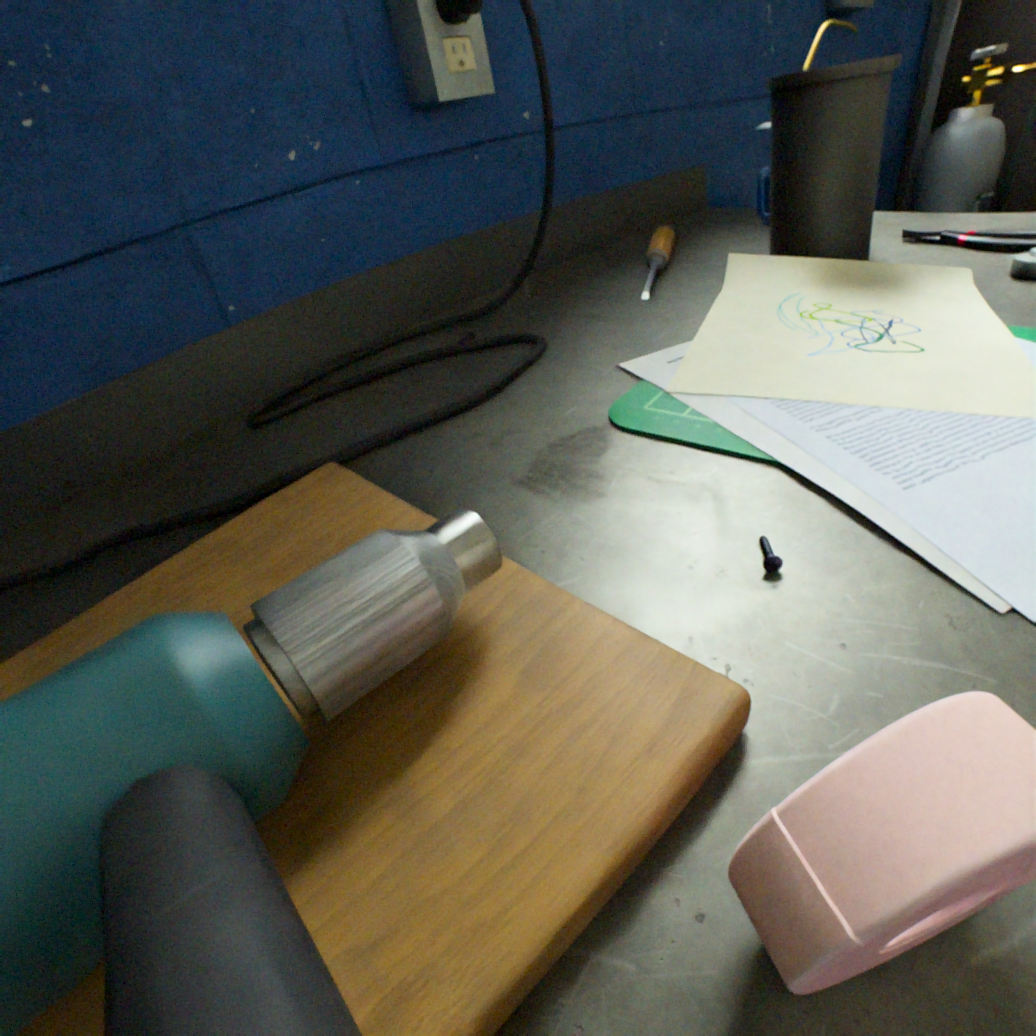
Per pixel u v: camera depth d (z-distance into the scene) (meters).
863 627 0.184
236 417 0.464
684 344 0.398
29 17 0.306
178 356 0.427
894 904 0.073
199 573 0.251
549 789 0.142
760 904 0.092
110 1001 0.070
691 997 0.112
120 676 0.114
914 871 0.073
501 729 0.160
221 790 0.107
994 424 0.255
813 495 0.245
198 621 0.133
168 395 0.431
